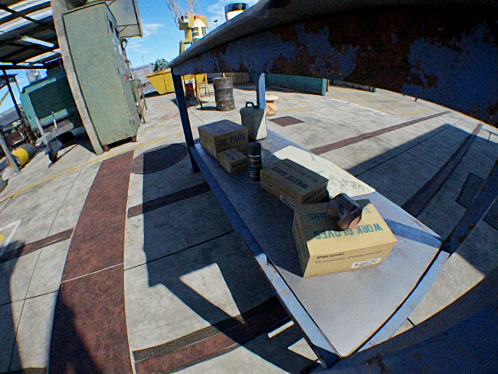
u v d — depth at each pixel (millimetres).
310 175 805
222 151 1114
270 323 622
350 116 2674
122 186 1504
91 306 657
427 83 79
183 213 1179
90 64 1664
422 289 419
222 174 1055
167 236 1027
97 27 1476
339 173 971
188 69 662
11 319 489
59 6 1103
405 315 376
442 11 51
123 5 2355
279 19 150
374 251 467
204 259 893
